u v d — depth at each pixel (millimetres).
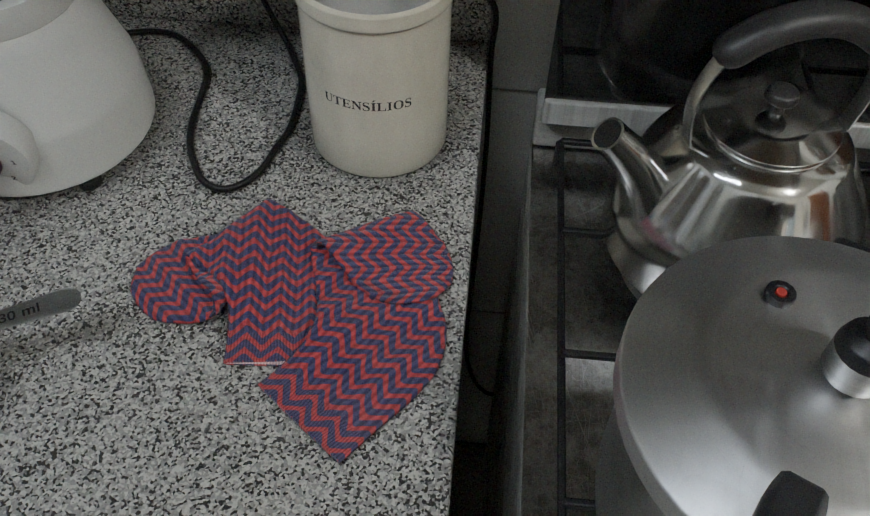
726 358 422
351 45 608
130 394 575
